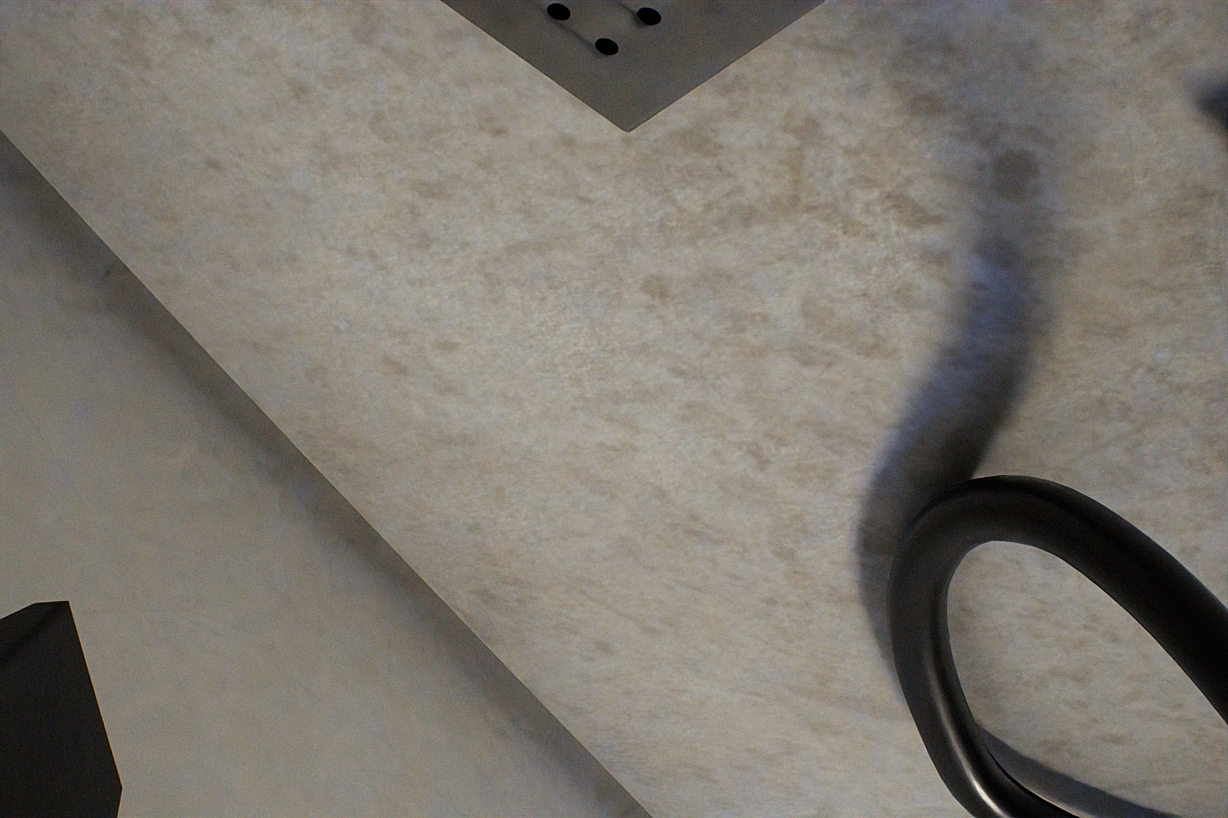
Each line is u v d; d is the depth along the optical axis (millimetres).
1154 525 265
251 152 256
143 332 289
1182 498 260
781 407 267
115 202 270
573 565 305
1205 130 216
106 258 285
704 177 240
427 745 325
